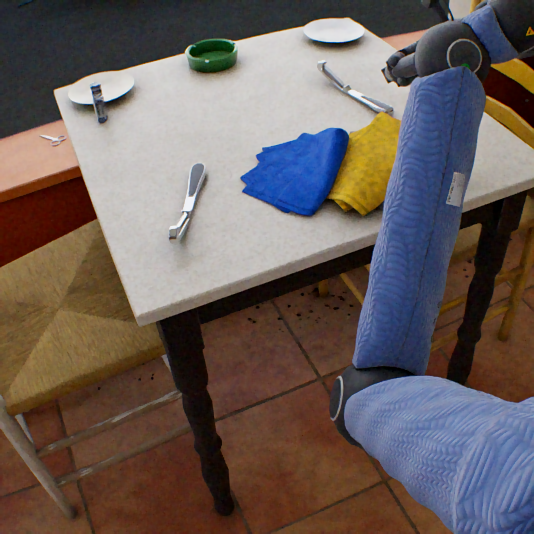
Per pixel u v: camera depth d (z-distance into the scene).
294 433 1.477
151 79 1.230
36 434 1.502
